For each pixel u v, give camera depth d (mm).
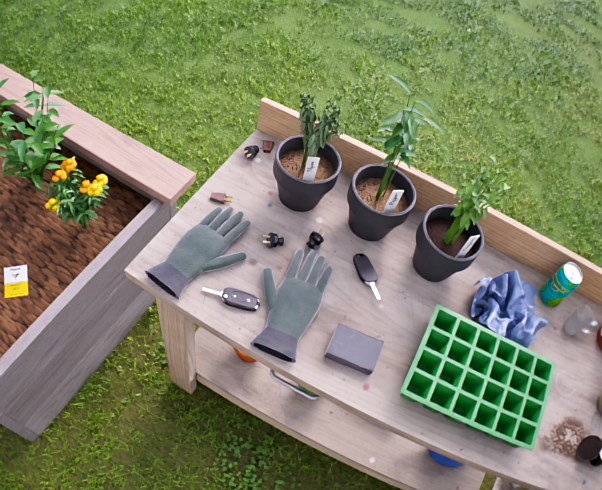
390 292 979
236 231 1021
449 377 842
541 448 722
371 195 1037
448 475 1264
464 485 1233
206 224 1030
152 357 1679
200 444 1458
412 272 1018
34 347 1160
